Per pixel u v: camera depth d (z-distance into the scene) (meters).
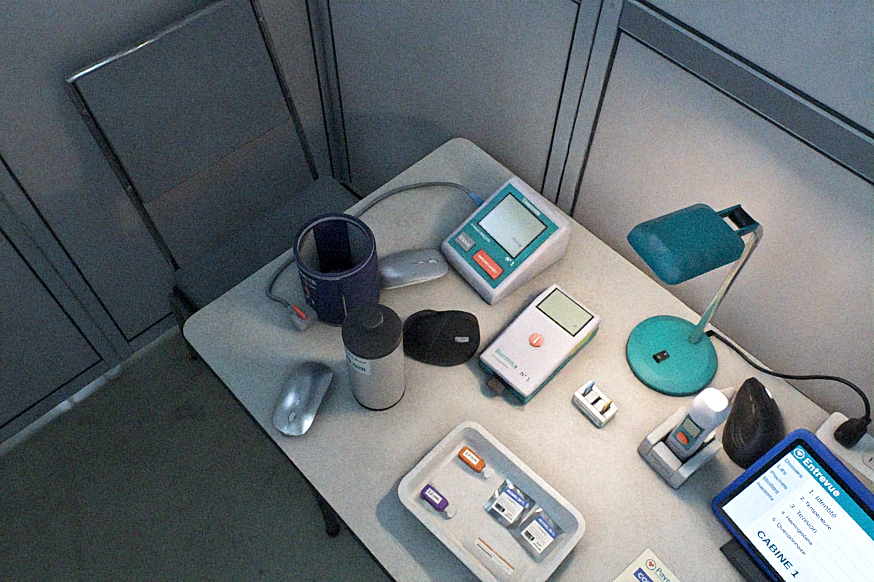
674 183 1.091
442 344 1.045
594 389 1.033
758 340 1.155
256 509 1.695
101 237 1.554
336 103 1.765
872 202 0.868
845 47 0.785
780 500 0.882
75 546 1.644
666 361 1.060
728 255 0.758
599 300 1.140
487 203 1.152
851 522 0.826
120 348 1.814
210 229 1.780
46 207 1.410
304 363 1.058
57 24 1.202
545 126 1.237
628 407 1.043
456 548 0.903
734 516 0.929
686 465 0.948
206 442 1.780
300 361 1.074
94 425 1.799
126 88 1.289
